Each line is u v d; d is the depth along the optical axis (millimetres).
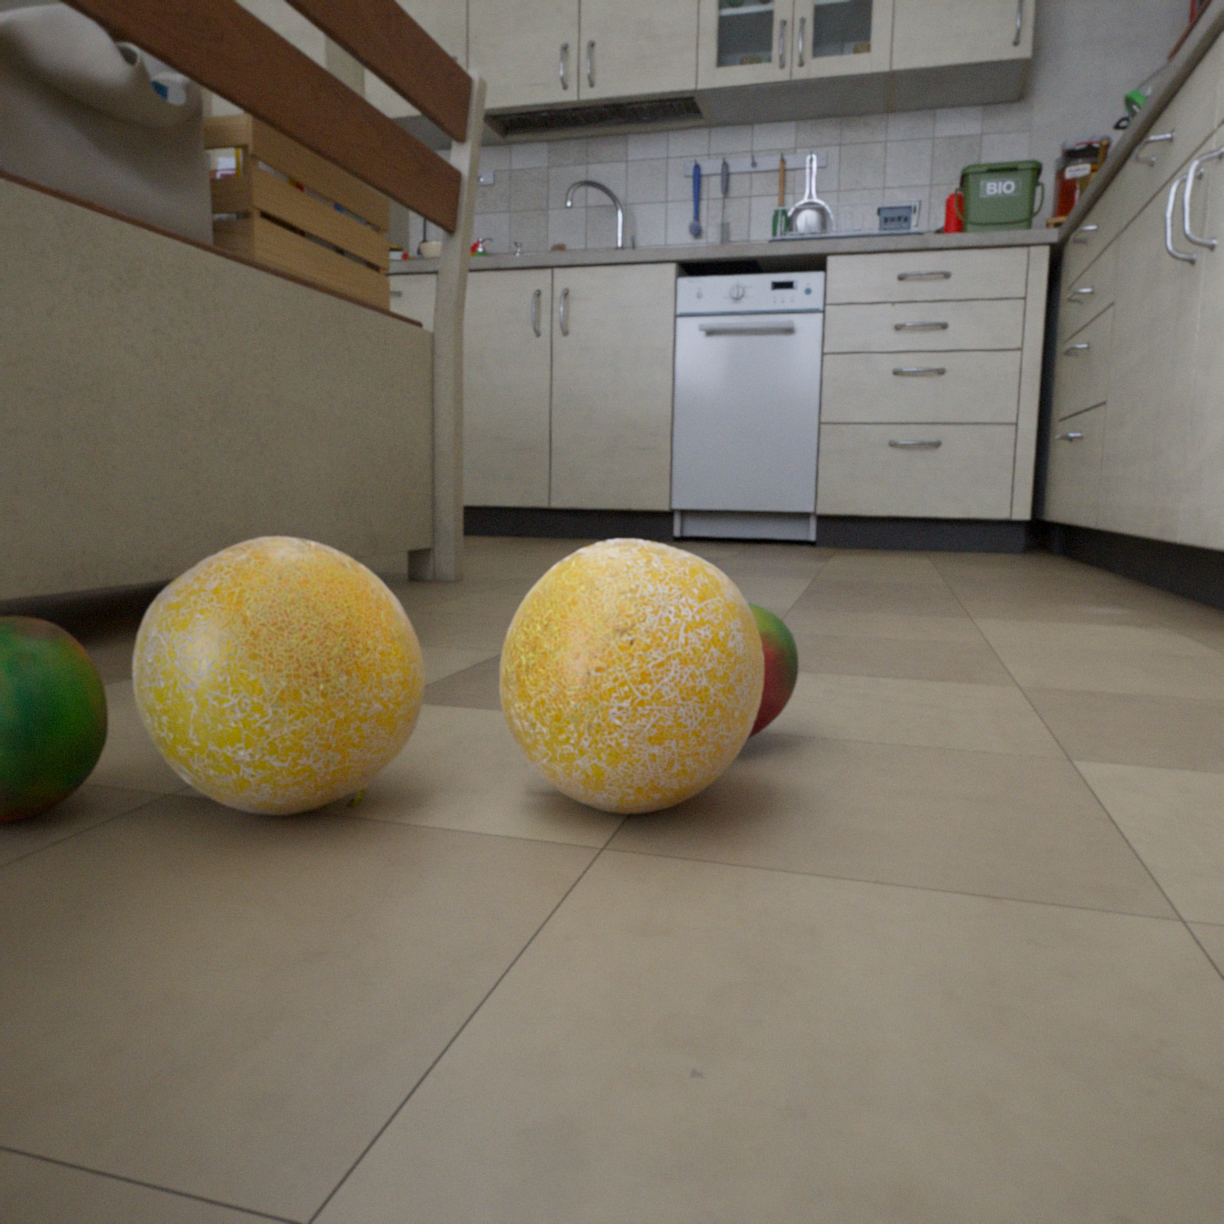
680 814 516
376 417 1501
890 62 2948
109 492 990
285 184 1363
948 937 379
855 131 3287
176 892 407
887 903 409
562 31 3191
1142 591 1777
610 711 451
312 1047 297
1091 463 2155
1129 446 1828
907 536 2905
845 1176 246
